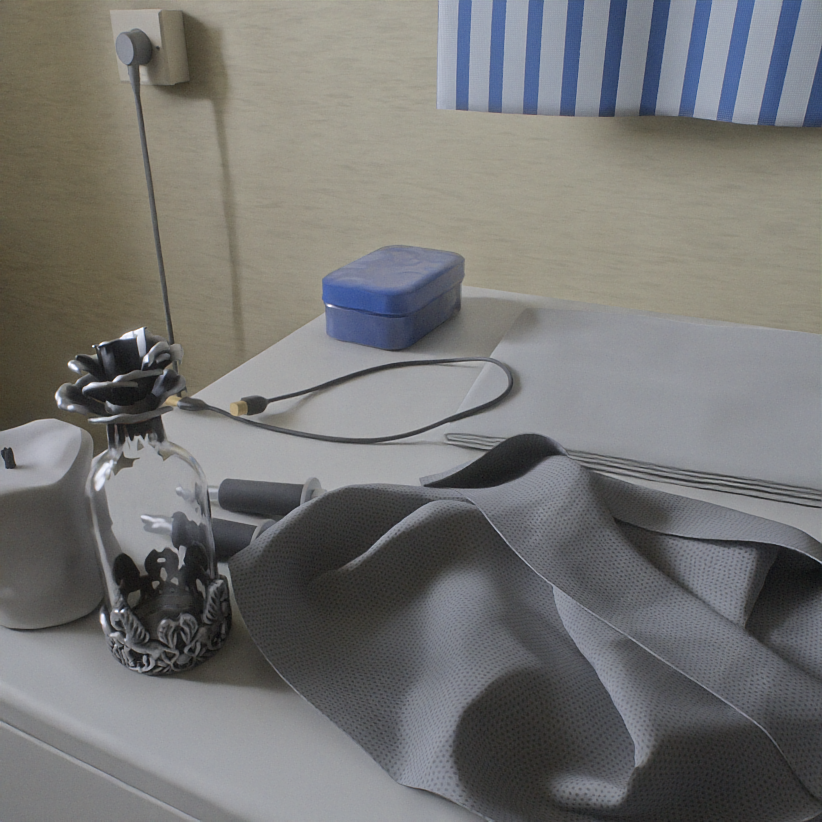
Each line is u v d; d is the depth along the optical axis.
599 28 0.699
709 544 0.388
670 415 0.517
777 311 0.808
